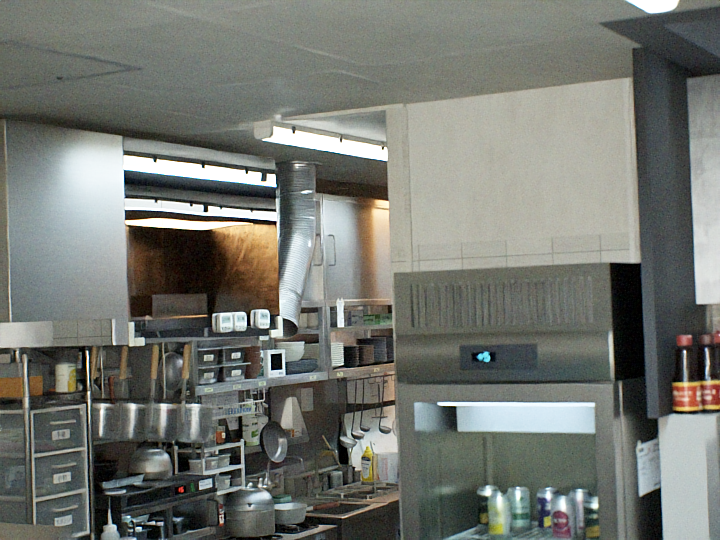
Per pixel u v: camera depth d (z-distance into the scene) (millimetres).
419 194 4191
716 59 3609
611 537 3284
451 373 3498
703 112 3700
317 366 6629
